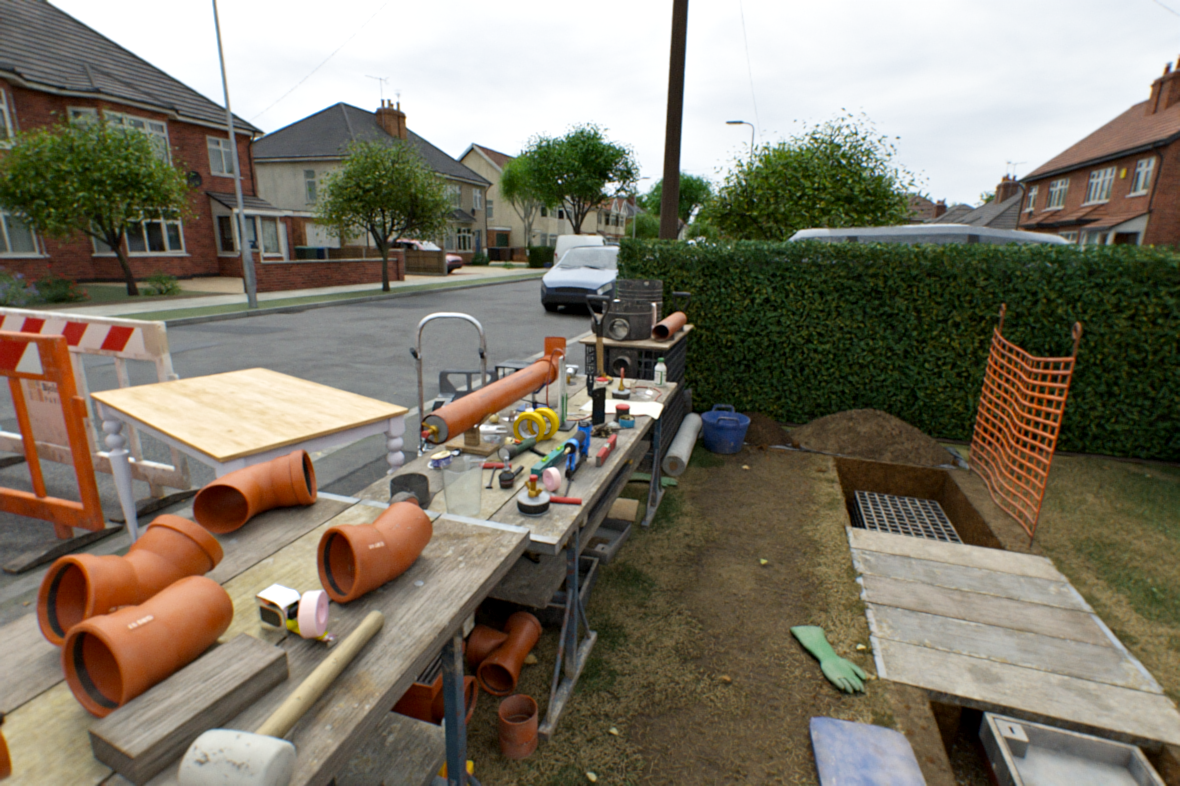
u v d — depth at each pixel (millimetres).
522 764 1609
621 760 1627
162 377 2833
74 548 2658
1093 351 3941
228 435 1964
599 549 2615
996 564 2678
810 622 2241
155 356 2816
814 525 3018
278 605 917
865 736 1676
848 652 2079
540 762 1606
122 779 684
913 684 1929
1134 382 3960
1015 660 2052
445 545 1219
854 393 4565
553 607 2111
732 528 2976
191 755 646
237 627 952
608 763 1617
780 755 1643
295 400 2404
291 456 1346
